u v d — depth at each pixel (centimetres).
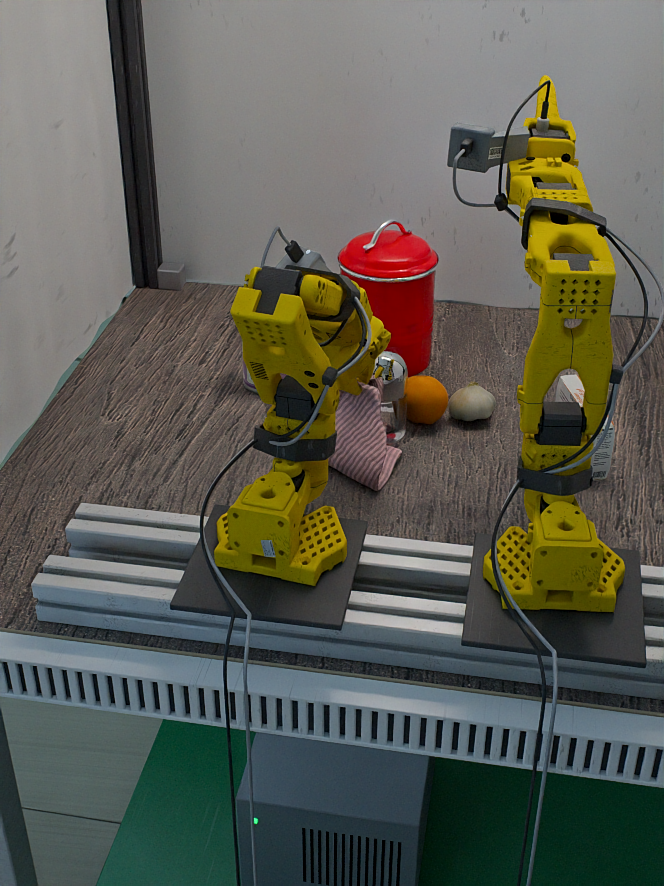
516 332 140.2
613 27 126.5
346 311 93.4
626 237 138.6
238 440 120.2
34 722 208.7
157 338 138.7
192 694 92.2
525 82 130.8
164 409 125.2
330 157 140.2
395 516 109.3
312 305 85.6
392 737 91.2
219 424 122.7
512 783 169.5
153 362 133.8
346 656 92.9
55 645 95.0
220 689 91.2
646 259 139.9
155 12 134.5
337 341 103.6
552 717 83.7
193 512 109.7
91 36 129.1
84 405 125.9
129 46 133.5
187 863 157.9
